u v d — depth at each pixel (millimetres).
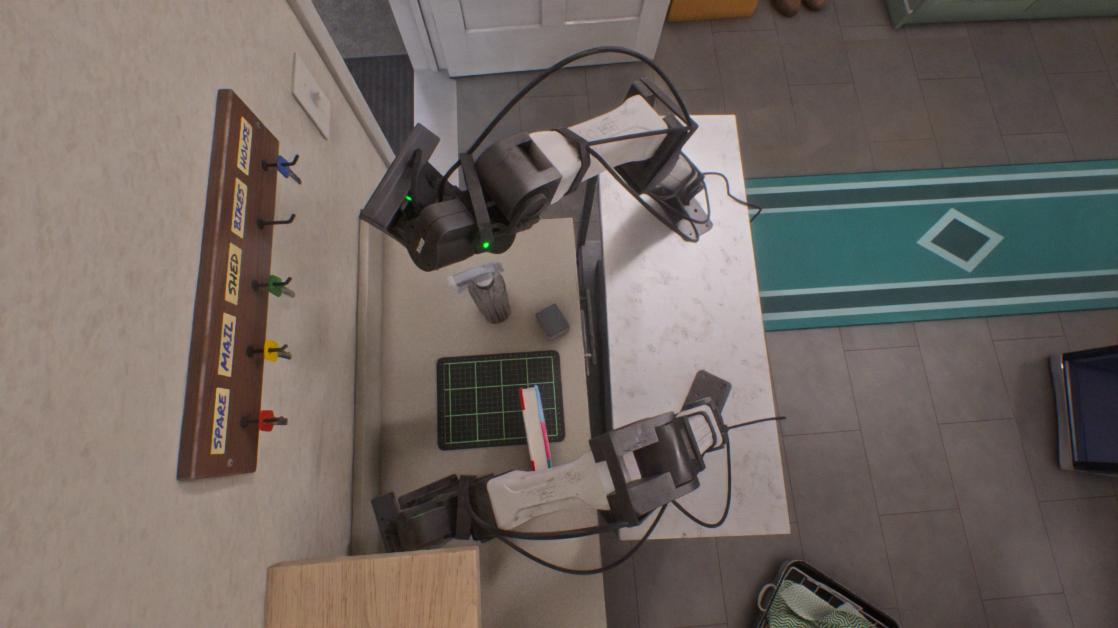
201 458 450
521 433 934
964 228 2048
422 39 1982
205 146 507
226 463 484
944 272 1999
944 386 1893
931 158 2130
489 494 637
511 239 581
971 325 1954
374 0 2255
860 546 1748
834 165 2109
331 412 765
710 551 1731
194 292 477
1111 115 2206
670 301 994
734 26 2268
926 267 2002
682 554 1727
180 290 459
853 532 1759
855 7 2312
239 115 543
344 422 811
